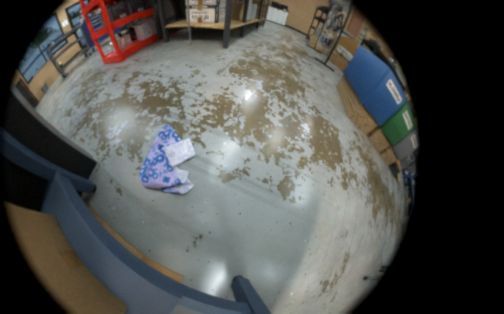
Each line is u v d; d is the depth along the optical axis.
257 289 0.261
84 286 0.064
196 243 0.340
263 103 0.569
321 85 0.734
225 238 0.347
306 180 0.418
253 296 0.168
